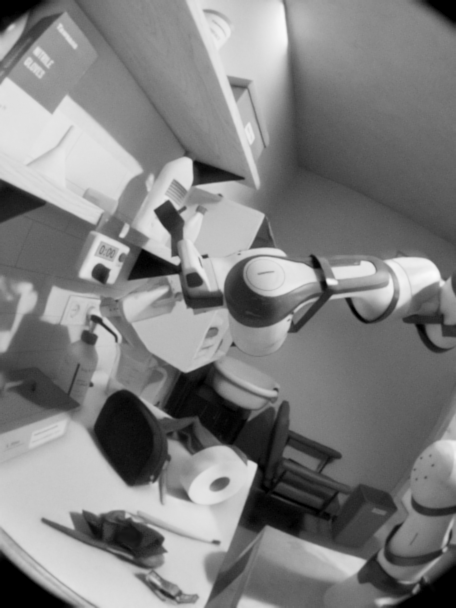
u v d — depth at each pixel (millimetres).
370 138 1552
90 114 506
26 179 266
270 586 362
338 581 401
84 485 463
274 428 1706
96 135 555
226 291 411
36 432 458
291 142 1915
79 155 537
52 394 555
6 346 557
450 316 467
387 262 508
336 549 1642
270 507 1721
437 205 1763
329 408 2196
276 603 317
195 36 351
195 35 348
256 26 800
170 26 337
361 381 2170
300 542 529
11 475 363
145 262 938
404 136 1348
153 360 1488
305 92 1444
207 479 568
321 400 2215
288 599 332
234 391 1744
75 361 666
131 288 995
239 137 659
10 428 378
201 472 557
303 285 400
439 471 298
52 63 277
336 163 2057
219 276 501
